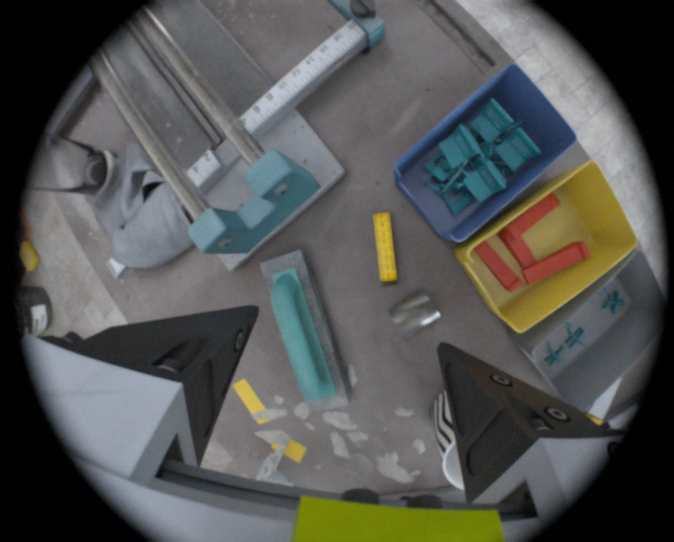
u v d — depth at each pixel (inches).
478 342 13.71
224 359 3.27
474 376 3.69
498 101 12.01
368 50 12.81
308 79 11.77
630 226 9.55
